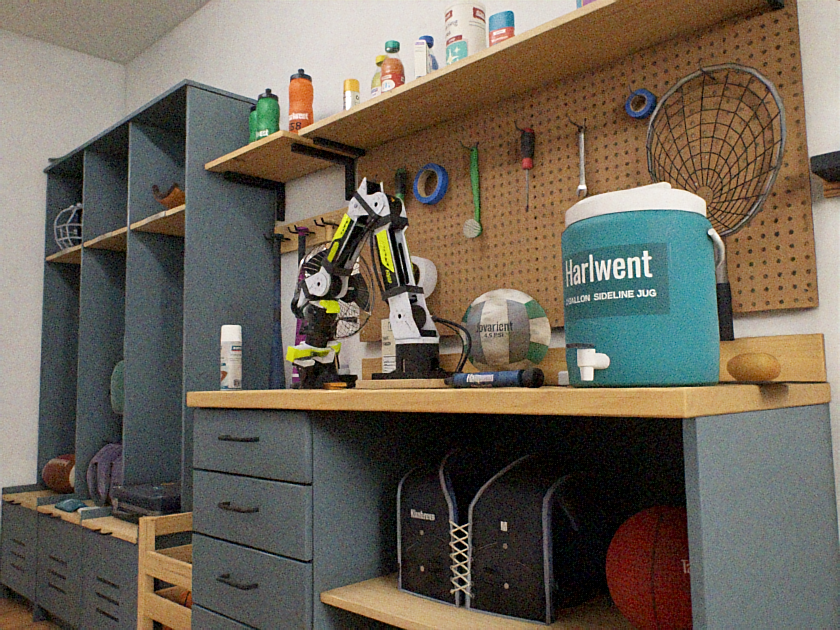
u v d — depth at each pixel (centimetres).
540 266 178.2
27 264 332.9
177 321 282.8
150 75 351.4
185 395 234.2
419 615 133.2
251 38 286.8
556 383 173.6
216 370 242.7
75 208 317.6
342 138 217.2
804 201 136.7
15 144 333.5
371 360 221.4
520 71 172.3
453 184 200.5
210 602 172.6
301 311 171.5
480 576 134.8
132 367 268.8
